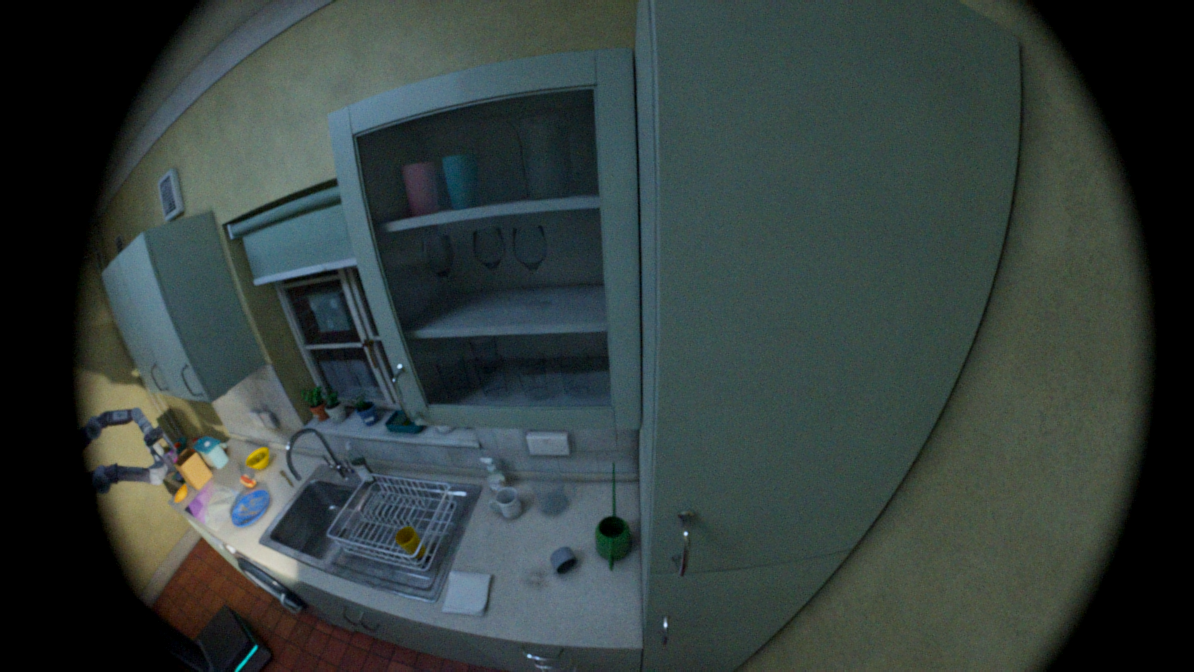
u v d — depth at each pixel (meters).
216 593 1.050
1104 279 0.109
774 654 0.720
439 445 1.165
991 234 0.217
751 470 0.364
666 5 0.164
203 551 1.267
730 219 0.236
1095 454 0.113
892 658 0.311
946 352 0.283
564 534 1.021
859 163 0.207
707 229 0.240
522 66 0.390
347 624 1.066
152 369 0.689
